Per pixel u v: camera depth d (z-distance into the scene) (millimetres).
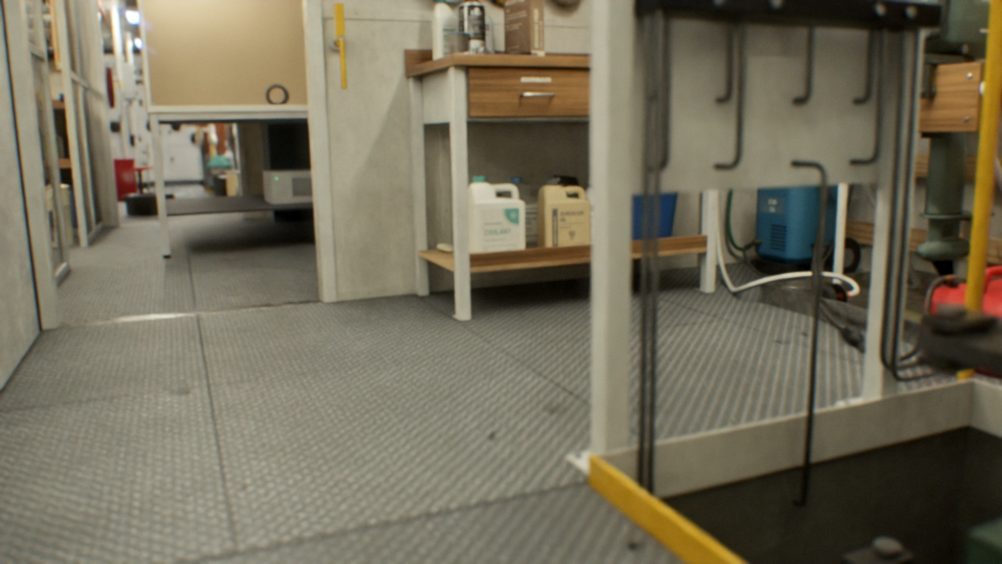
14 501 1338
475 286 3168
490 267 2620
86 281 3482
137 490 1379
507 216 2712
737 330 2424
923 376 1658
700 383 1921
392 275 3030
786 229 3196
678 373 2004
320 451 1545
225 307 2889
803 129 1516
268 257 4089
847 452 1623
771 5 1300
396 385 1950
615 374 1381
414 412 1757
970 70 2245
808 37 1444
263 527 1243
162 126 12232
